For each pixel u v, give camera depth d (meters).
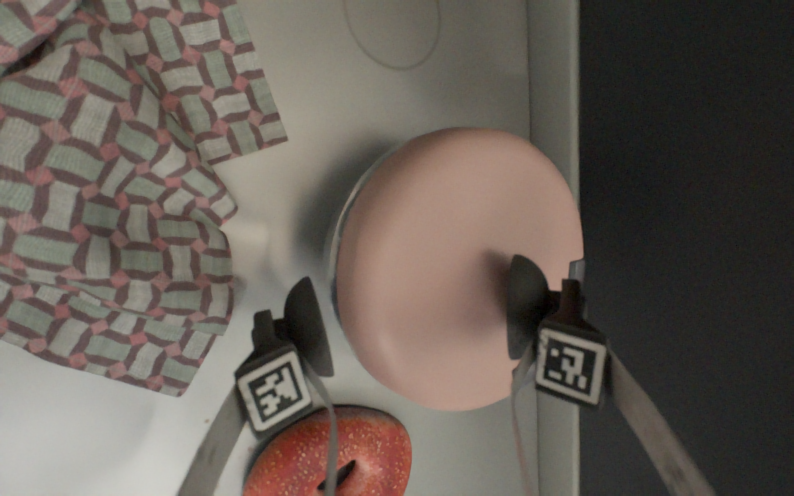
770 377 0.183
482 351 0.169
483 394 0.173
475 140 0.155
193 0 0.172
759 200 0.175
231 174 0.189
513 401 0.111
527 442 0.316
